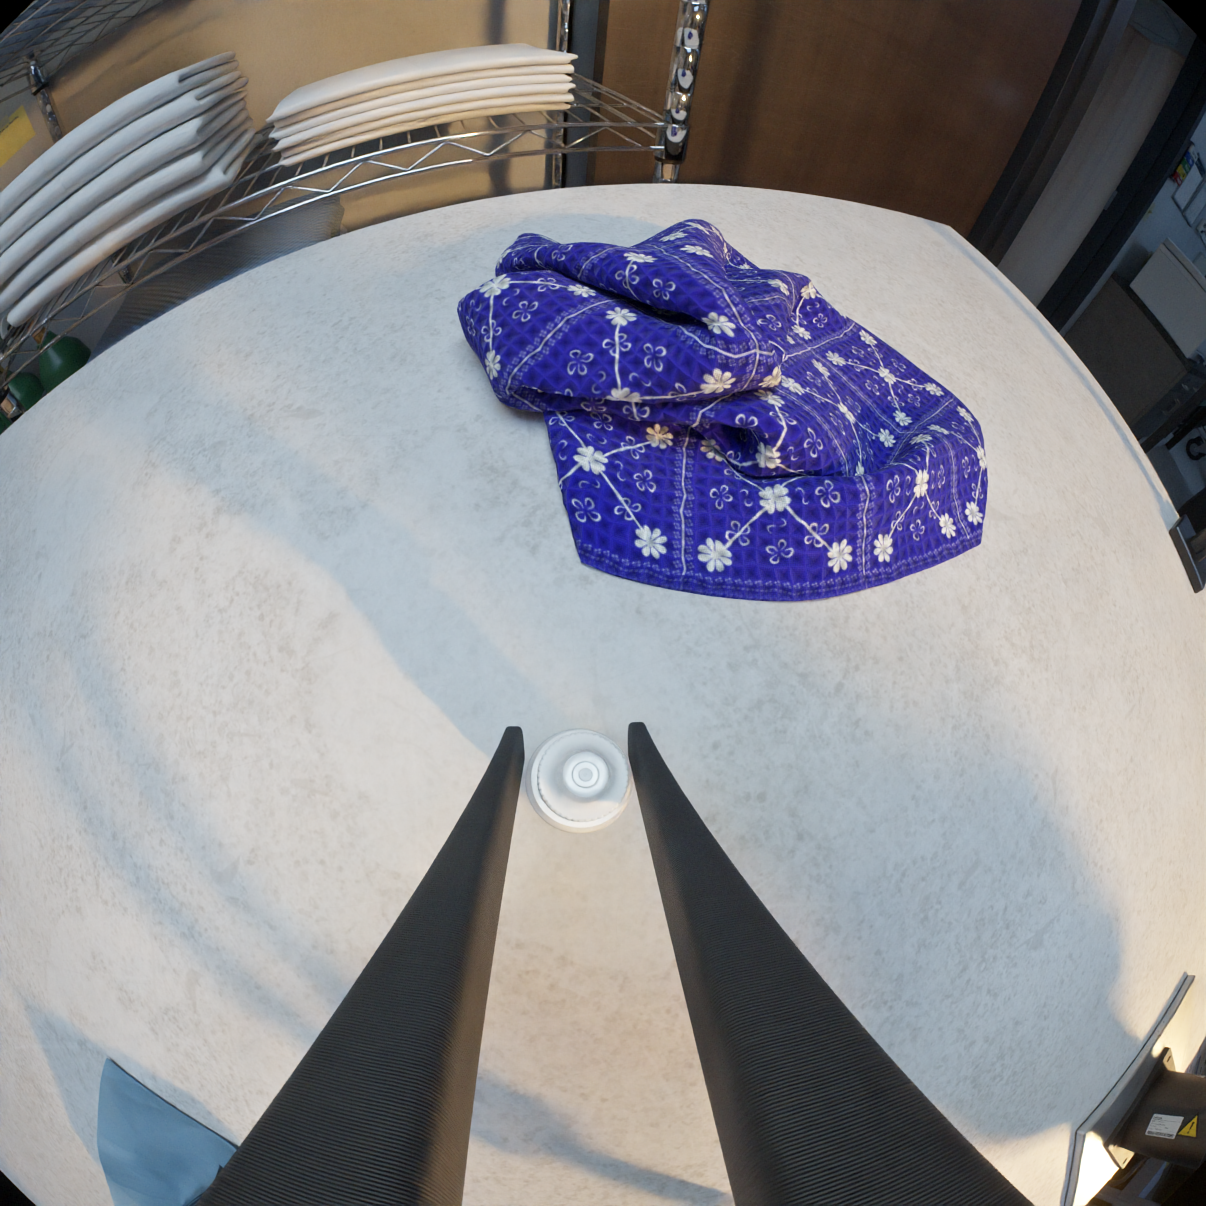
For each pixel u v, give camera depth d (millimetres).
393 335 206
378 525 168
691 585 164
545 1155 90
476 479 177
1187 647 180
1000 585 178
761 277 189
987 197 627
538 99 291
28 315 201
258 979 105
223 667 144
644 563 165
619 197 276
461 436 184
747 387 150
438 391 193
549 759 90
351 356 200
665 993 118
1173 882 119
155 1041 82
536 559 167
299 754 137
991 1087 91
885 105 452
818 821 140
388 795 135
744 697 154
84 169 133
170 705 136
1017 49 237
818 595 166
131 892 107
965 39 267
